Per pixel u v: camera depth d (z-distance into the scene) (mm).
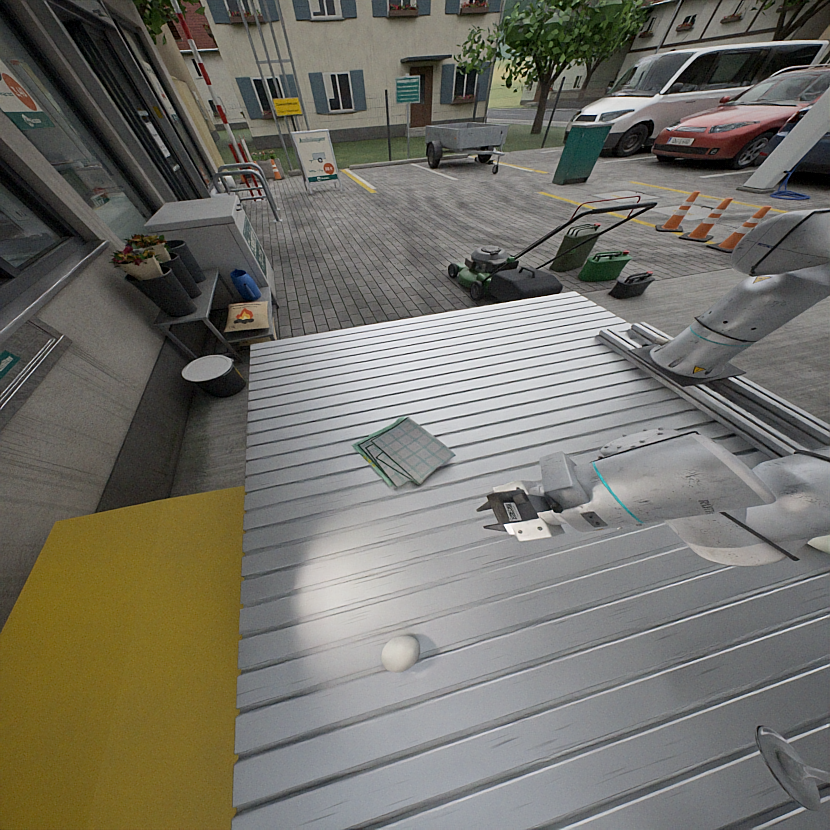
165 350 1791
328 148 5546
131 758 500
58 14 2108
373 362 906
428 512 571
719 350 666
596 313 1033
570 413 724
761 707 374
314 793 345
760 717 368
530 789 339
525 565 499
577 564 496
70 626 626
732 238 2985
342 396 809
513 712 382
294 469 654
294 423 749
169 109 3902
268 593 490
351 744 370
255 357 966
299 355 952
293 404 797
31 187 1337
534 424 707
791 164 4122
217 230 2101
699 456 301
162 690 561
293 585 496
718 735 360
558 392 776
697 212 3963
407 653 401
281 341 1014
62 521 787
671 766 345
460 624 448
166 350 1801
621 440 445
